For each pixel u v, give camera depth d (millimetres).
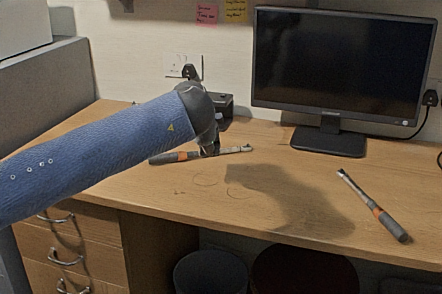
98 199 999
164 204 967
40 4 1318
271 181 1064
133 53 1490
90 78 1566
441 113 1249
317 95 1211
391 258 818
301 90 1219
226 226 911
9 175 538
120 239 1075
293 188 1035
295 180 1069
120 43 1489
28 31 1287
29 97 1267
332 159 1172
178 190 1022
